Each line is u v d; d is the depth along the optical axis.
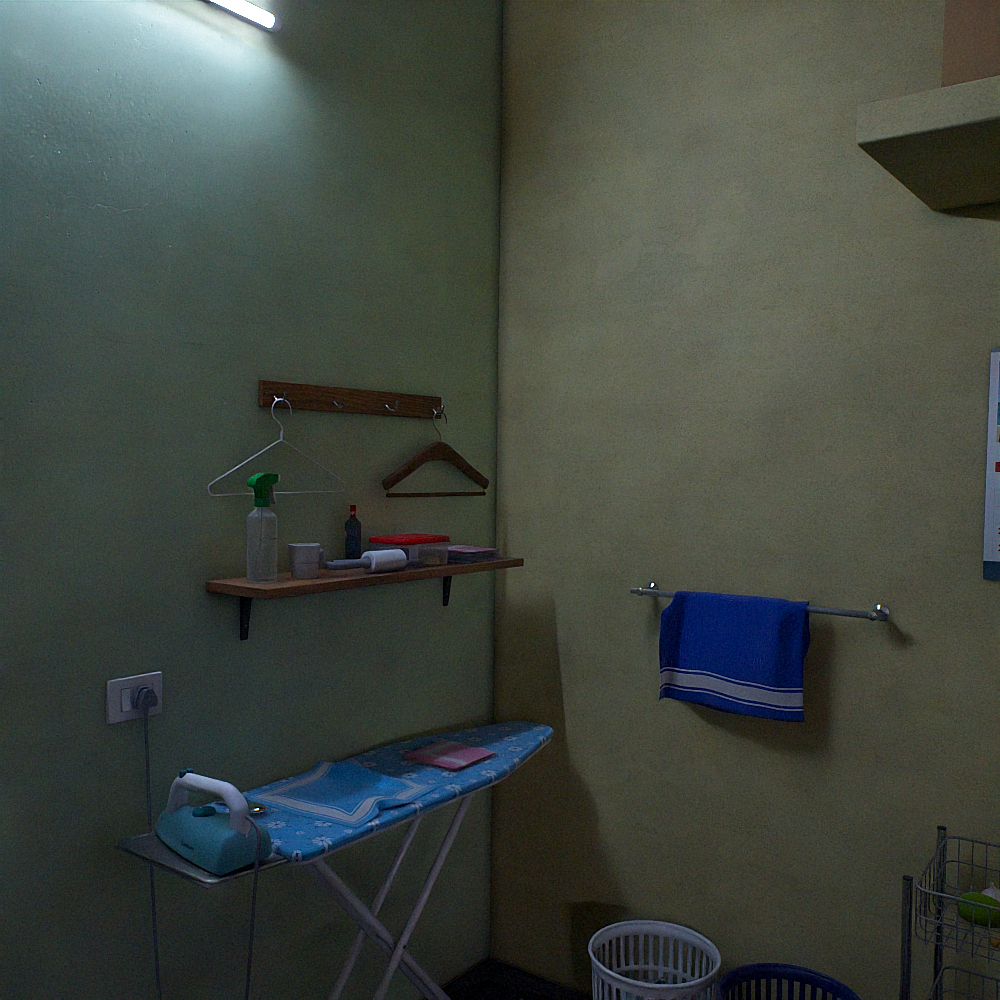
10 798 1.775
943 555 2.161
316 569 2.161
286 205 2.231
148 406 1.967
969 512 2.127
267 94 2.178
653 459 2.586
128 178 1.915
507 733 2.598
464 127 2.728
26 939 1.810
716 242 2.463
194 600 2.072
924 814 2.200
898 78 2.193
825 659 2.324
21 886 1.798
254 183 2.157
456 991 2.830
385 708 2.558
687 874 2.559
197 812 1.795
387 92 2.480
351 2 2.370
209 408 2.084
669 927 2.513
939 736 2.176
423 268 2.613
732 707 2.375
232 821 1.733
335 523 2.389
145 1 1.932
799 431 2.347
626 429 2.633
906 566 2.208
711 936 2.522
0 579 1.744
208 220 2.065
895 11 2.194
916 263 2.179
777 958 2.417
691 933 2.477
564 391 2.750
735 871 2.477
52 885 1.845
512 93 2.832
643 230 2.587
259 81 2.159
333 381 2.367
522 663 2.863
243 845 1.731
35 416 1.784
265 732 2.239
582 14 2.683
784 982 2.408
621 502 2.648
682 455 2.535
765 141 2.380
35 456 1.786
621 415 2.641
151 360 1.969
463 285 2.750
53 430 1.812
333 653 2.401
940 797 2.179
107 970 1.944
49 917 1.843
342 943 2.464
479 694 2.880
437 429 2.622
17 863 1.790
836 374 2.291
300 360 2.281
